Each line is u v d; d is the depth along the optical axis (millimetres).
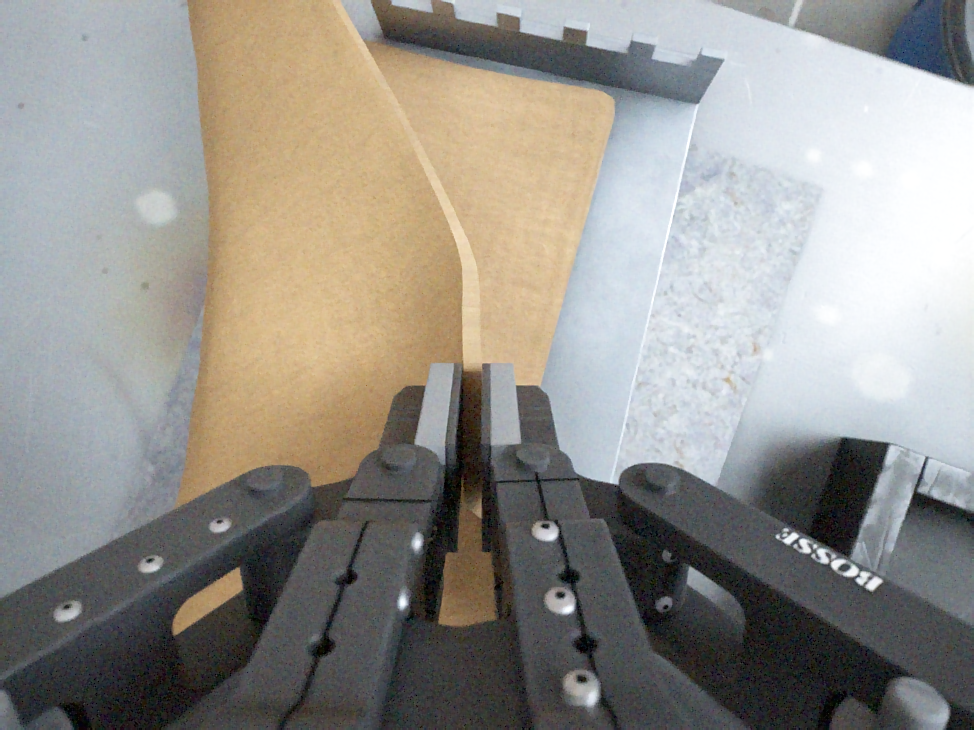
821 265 229
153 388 237
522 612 63
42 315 240
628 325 224
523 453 97
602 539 73
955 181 228
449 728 58
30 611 69
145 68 242
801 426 227
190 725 58
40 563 235
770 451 227
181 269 238
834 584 74
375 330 165
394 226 160
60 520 236
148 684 75
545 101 216
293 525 89
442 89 225
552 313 216
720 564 79
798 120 232
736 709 82
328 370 166
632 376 223
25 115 244
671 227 229
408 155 154
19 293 240
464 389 138
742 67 233
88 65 243
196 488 170
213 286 185
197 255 238
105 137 242
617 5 236
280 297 174
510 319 219
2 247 241
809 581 74
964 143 229
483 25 209
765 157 232
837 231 229
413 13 211
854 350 227
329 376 166
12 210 242
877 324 227
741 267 227
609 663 57
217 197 185
